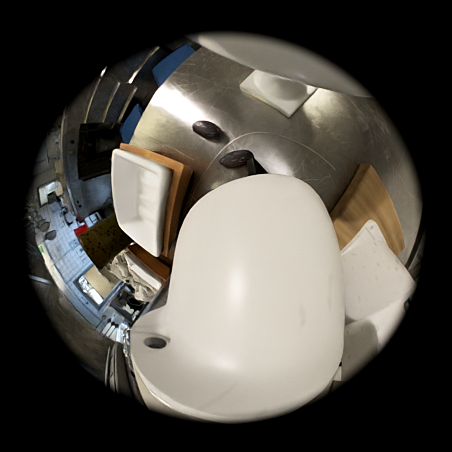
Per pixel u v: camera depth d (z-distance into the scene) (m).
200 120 0.066
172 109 0.068
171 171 0.071
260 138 0.071
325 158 0.060
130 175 0.091
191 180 0.109
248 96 0.051
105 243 0.120
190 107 0.066
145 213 0.122
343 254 0.076
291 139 0.063
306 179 0.076
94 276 3.017
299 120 0.051
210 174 0.100
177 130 0.082
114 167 0.071
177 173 0.070
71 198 0.558
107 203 1.395
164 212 0.090
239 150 0.075
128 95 0.316
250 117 0.063
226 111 0.064
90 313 1.009
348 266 0.064
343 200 0.065
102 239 0.116
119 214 0.109
